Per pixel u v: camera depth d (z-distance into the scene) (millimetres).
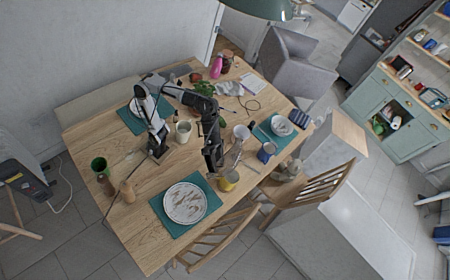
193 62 1982
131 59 1555
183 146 1150
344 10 4936
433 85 2220
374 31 2969
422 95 2104
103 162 937
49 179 1521
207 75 1494
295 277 1612
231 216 1119
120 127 1113
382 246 1100
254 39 2695
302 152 2209
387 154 2748
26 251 1225
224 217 1194
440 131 2088
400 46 2287
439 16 1826
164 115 1217
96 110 1403
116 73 1550
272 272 1598
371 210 1221
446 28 1936
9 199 1353
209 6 1664
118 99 1498
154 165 1053
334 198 1199
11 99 1048
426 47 2020
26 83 1052
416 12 2474
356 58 2933
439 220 2371
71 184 1559
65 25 992
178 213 948
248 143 1267
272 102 1512
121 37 1334
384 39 2966
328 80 2158
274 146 1182
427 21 2004
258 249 1678
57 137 1535
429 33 2036
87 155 983
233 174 1068
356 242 1076
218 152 771
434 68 2142
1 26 807
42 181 1287
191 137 1192
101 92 1439
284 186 1527
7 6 778
